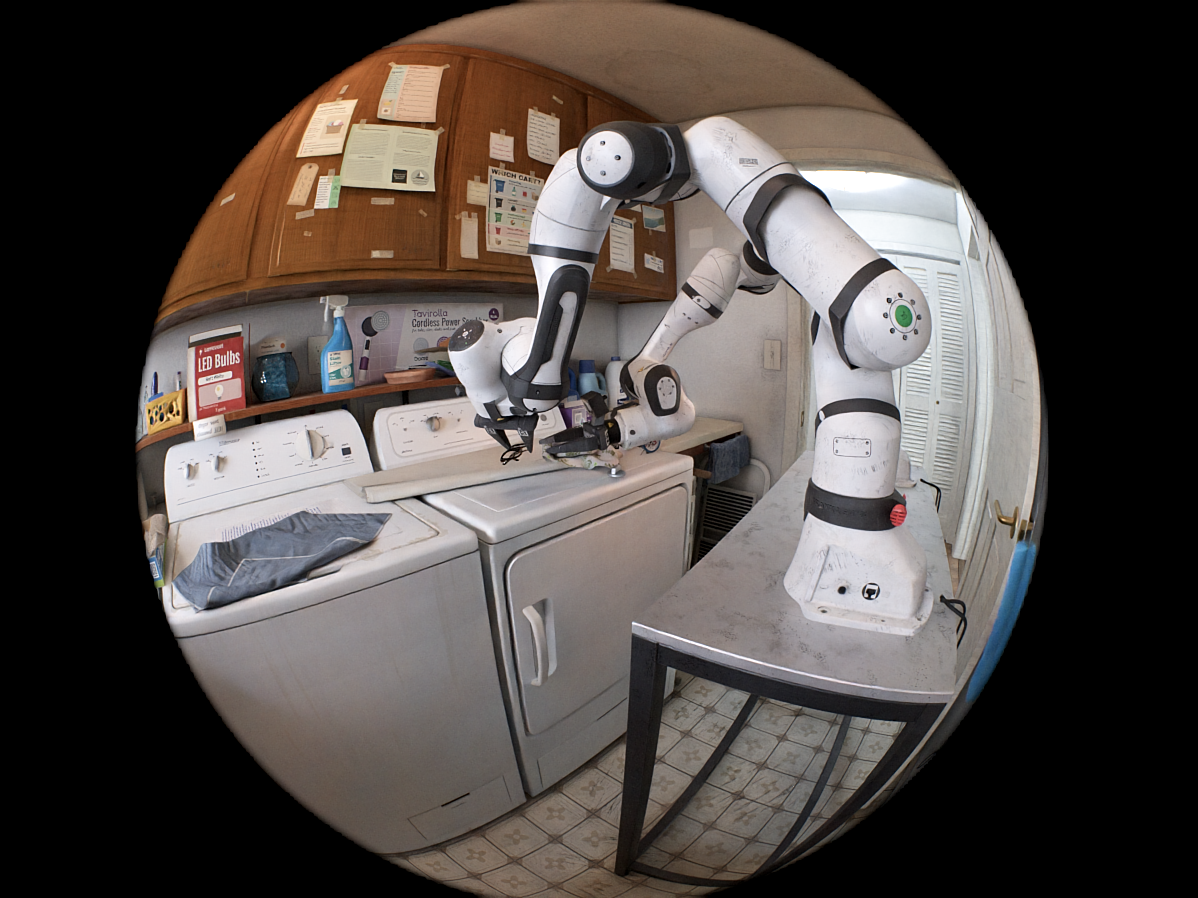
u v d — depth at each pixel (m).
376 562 0.628
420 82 0.818
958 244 1.865
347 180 0.788
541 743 0.975
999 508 0.572
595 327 2.027
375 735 0.627
